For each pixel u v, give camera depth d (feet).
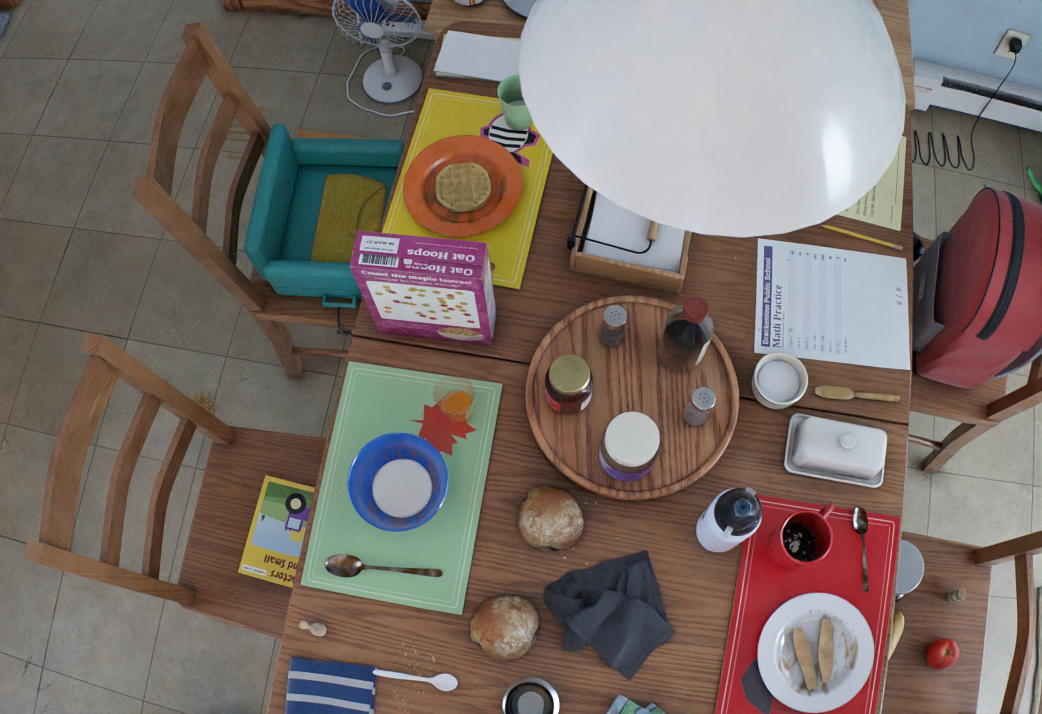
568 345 4.946
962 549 5.592
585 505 4.767
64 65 8.874
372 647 4.530
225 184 8.280
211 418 5.614
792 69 2.032
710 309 5.124
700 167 2.136
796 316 5.102
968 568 5.548
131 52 8.885
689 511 4.746
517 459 4.854
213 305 7.865
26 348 7.760
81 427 4.411
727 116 2.074
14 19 9.169
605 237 5.128
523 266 5.210
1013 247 4.809
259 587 5.593
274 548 5.651
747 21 1.984
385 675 4.436
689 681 4.450
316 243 6.093
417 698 4.441
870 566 4.609
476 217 5.299
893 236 5.271
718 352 4.915
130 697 6.721
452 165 5.378
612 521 4.736
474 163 5.376
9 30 9.113
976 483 7.225
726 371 4.885
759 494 4.757
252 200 8.213
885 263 5.209
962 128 8.416
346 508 4.761
